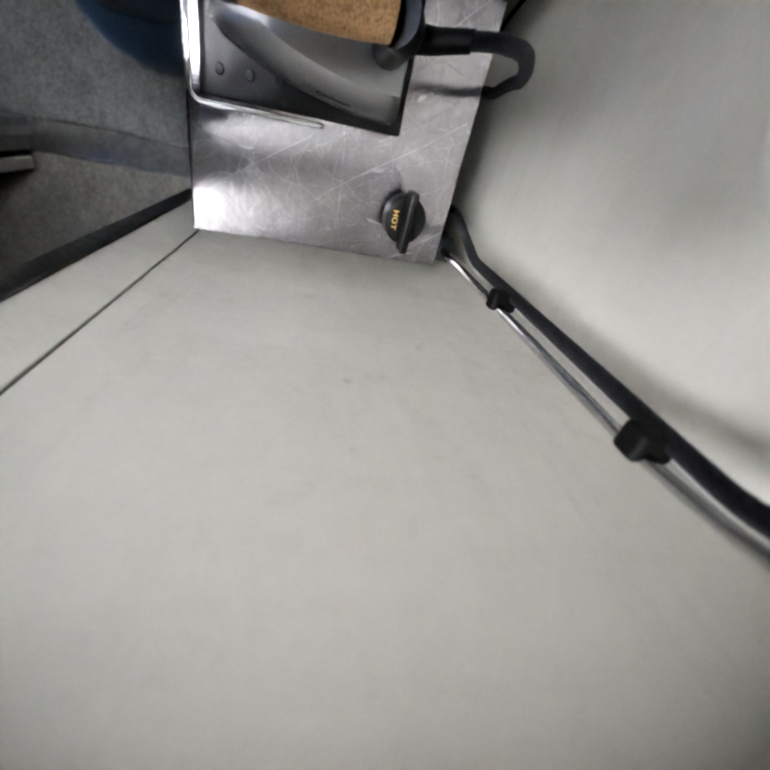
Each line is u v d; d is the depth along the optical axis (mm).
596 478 199
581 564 153
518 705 109
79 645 102
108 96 1060
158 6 753
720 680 125
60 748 86
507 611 131
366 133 336
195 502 145
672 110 246
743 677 127
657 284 244
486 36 194
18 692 92
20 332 216
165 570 122
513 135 448
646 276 252
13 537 122
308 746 94
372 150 343
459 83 321
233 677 102
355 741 96
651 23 270
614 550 162
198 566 125
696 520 186
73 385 187
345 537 144
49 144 1107
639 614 139
